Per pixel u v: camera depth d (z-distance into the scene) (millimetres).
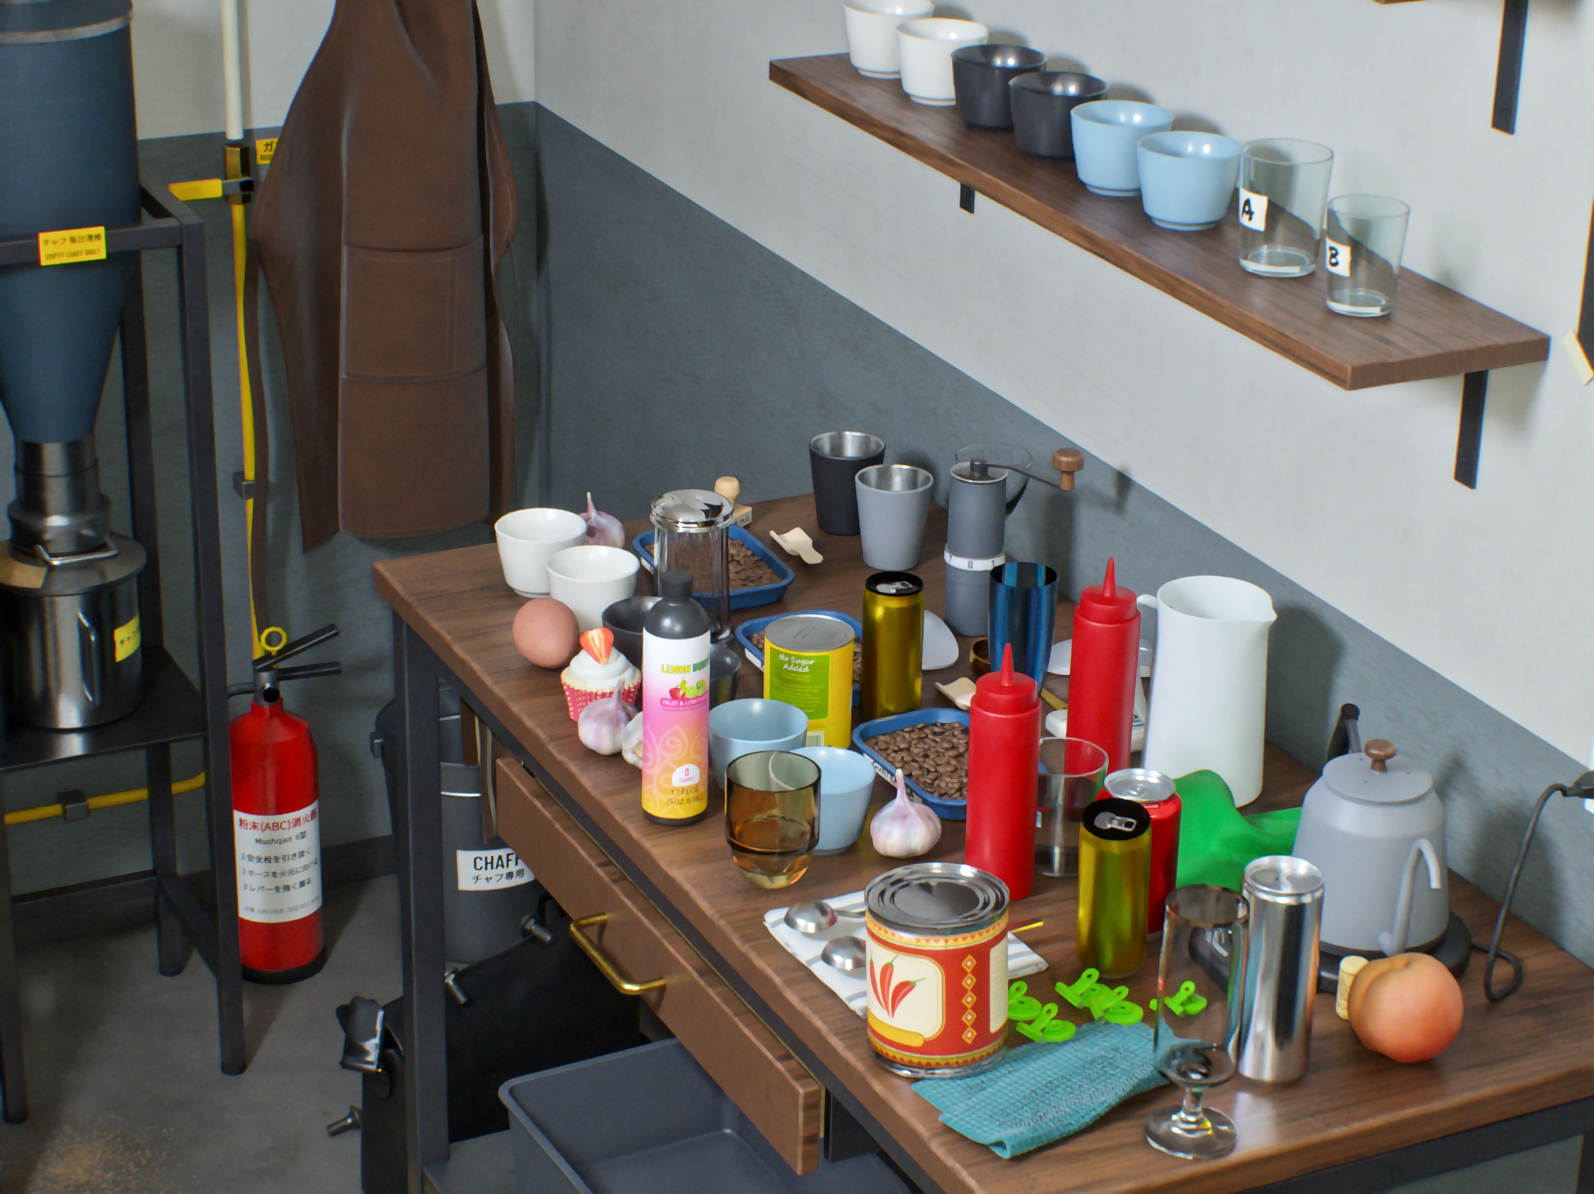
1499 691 2598
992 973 2349
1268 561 2865
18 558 3835
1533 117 2450
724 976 2630
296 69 4070
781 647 2804
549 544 3107
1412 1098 2360
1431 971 2371
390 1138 3739
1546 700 2547
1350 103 2652
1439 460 2621
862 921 2564
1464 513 2603
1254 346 2832
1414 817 2470
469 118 4054
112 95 3608
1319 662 2819
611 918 2794
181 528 4223
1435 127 2558
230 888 3967
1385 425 2679
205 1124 3961
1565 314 2453
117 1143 3918
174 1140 3928
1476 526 2591
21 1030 3911
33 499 3799
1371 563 2727
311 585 4335
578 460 4289
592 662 2873
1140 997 2481
